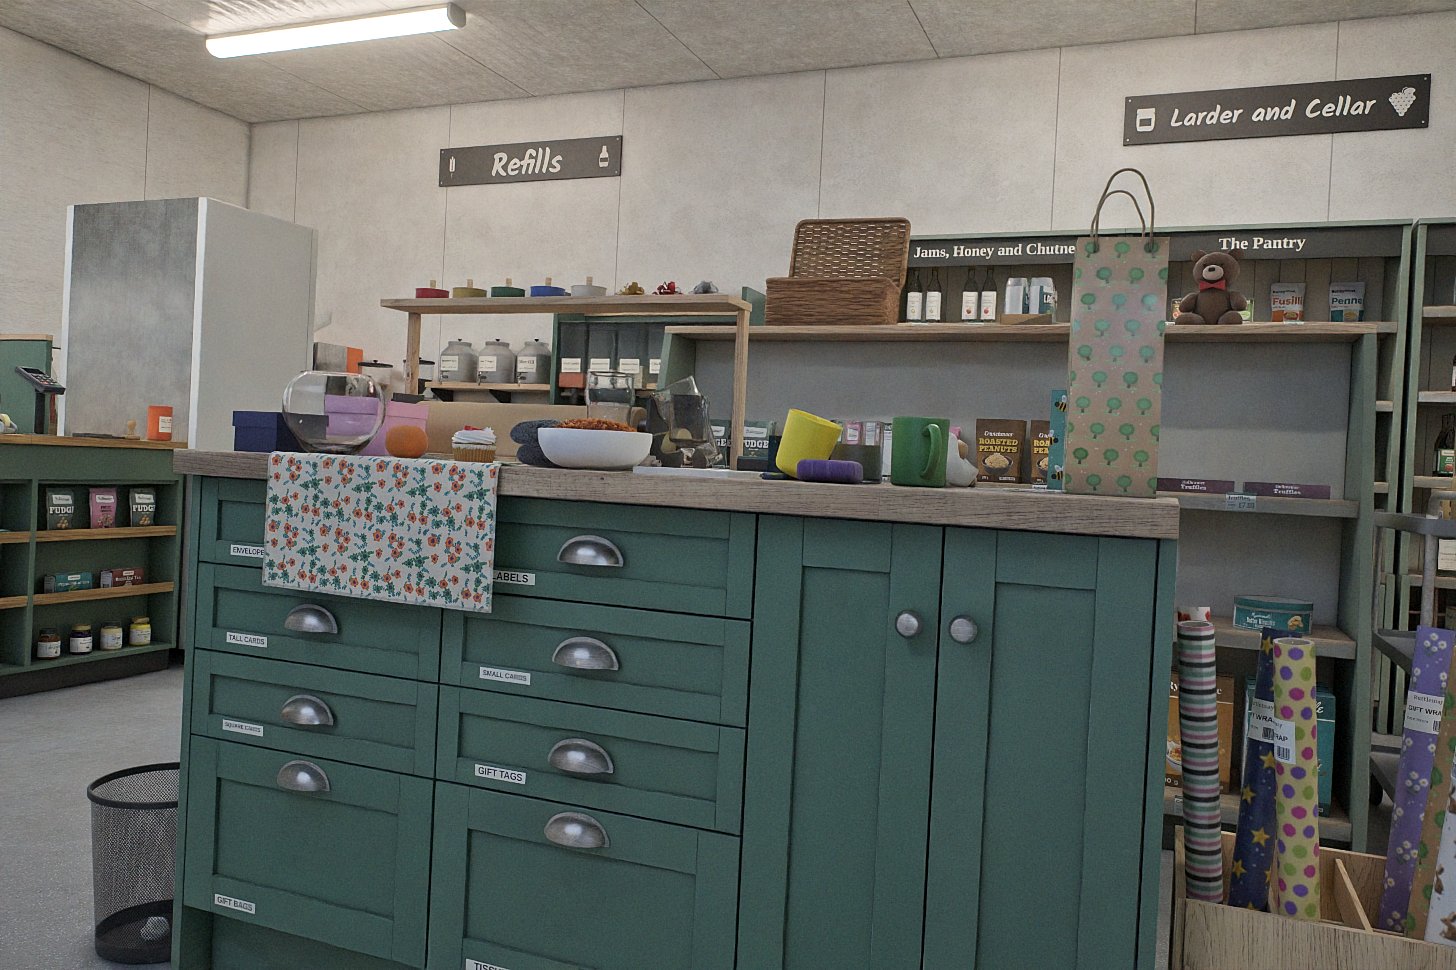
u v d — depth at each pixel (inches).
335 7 201.10
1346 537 114.26
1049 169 203.61
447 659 63.45
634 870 59.11
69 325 183.39
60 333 233.29
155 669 168.95
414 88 244.13
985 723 51.86
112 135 242.26
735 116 227.50
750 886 56.25
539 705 61.10
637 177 235.96
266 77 241.65
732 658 56.75
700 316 229.13
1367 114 183.65
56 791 110.35
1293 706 50.18
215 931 73.35
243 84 247.17
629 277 236.44
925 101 212.51
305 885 67.64
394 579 62.63
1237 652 120.81
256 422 70.99
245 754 69.17
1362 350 110.44
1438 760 51.80
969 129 209.26
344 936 66.08
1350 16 183.84
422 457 70.30
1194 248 179.93
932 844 52.75
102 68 239.25
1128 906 49.39
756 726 56.22
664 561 58.63
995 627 52.04
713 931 57.00
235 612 70.01
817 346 139.44
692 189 231.03
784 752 55.63
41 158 227.55
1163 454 123.87
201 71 239.81
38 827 100.10
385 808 65.02
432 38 213.92
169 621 169.89
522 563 61.97
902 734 53.35
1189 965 51.99
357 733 66.24
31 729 132.73
